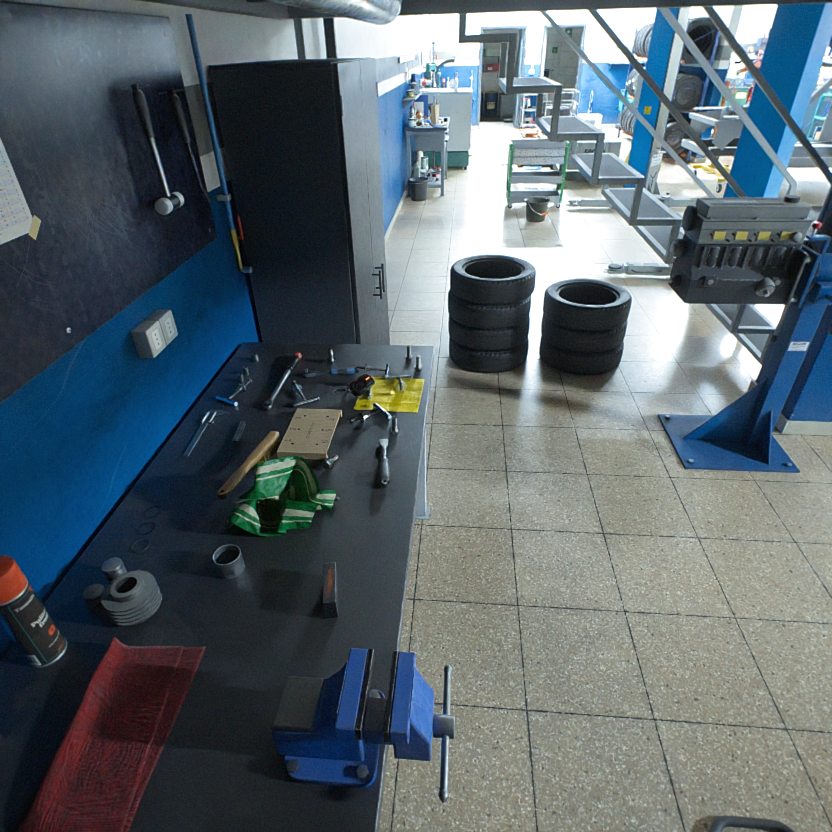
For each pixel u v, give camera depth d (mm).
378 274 2517
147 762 875
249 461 1440
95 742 900
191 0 1563
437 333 4084
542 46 12828
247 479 1450
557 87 2547
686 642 1947
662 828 1489
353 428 1634
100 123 1267
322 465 1492
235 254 2026
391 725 766
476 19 12656
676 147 9597
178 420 1698
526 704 1776
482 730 1712
